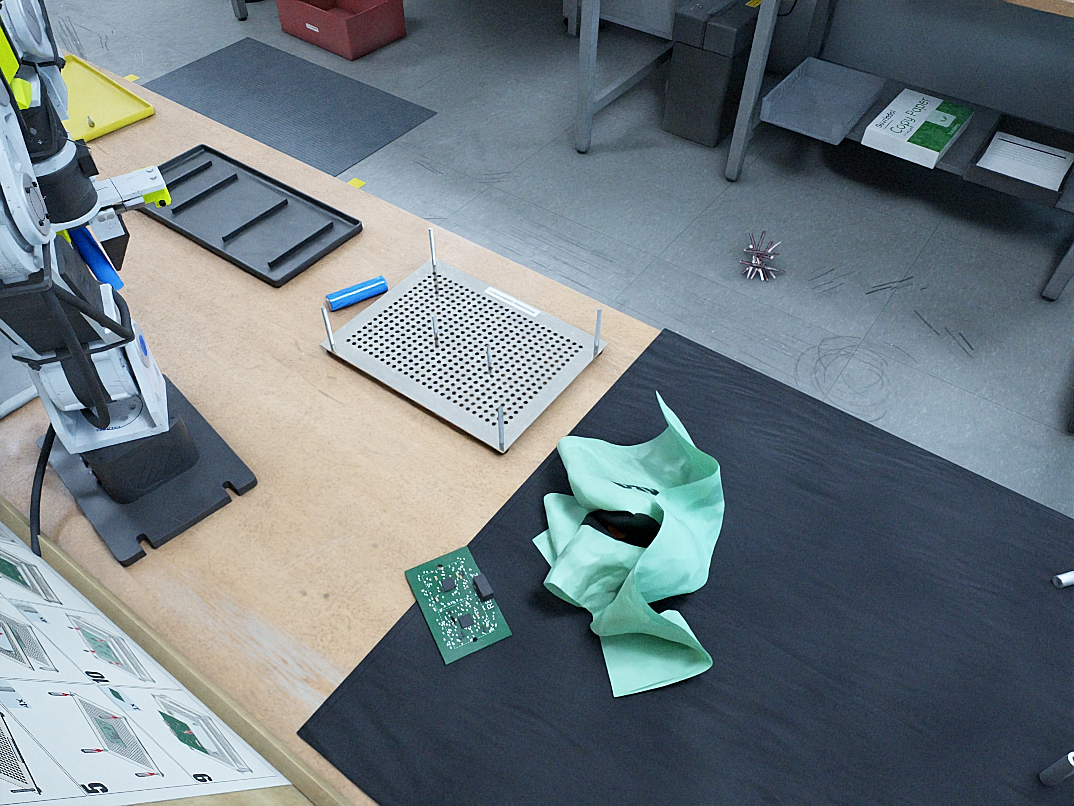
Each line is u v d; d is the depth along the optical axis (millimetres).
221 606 648
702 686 606
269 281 905
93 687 499
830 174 2621
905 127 2295
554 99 2930
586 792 556
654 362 833
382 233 977
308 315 878
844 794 557
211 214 994
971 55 2471
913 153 2254
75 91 1194
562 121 2828
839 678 611
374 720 587
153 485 708
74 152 656
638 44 3231
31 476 732
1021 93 2454
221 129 1132
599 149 2709
